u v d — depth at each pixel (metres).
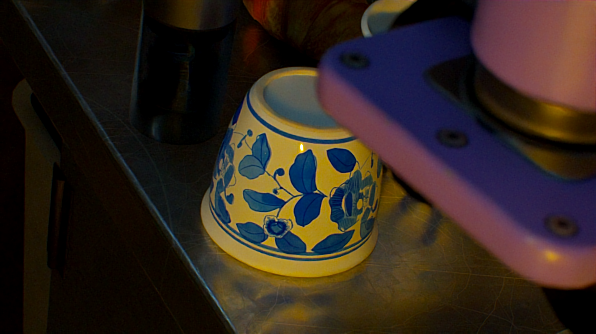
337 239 0.755
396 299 0.757
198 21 0.792
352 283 0.762
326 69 0.261
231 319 0.726
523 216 0.234
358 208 0.753
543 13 0.236
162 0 0.789
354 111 0.256
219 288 0.743
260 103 0.740
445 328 0.745
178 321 0.771
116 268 0.911
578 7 0.233
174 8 0.788
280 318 0.732
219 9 0.792
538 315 0.765
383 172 0.844
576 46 0.237
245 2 0.949
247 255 0.758
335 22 0.912
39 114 1.380
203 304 0.740
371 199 0.760
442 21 0.280
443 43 0.273
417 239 0.800
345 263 0.766
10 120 1.453
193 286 0.748
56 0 0.938
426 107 0.255
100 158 0.835
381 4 0.843
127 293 0.901
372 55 0.266
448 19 0.281
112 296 0.924
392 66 0.264
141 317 0.887
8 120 1.451
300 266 0.756
